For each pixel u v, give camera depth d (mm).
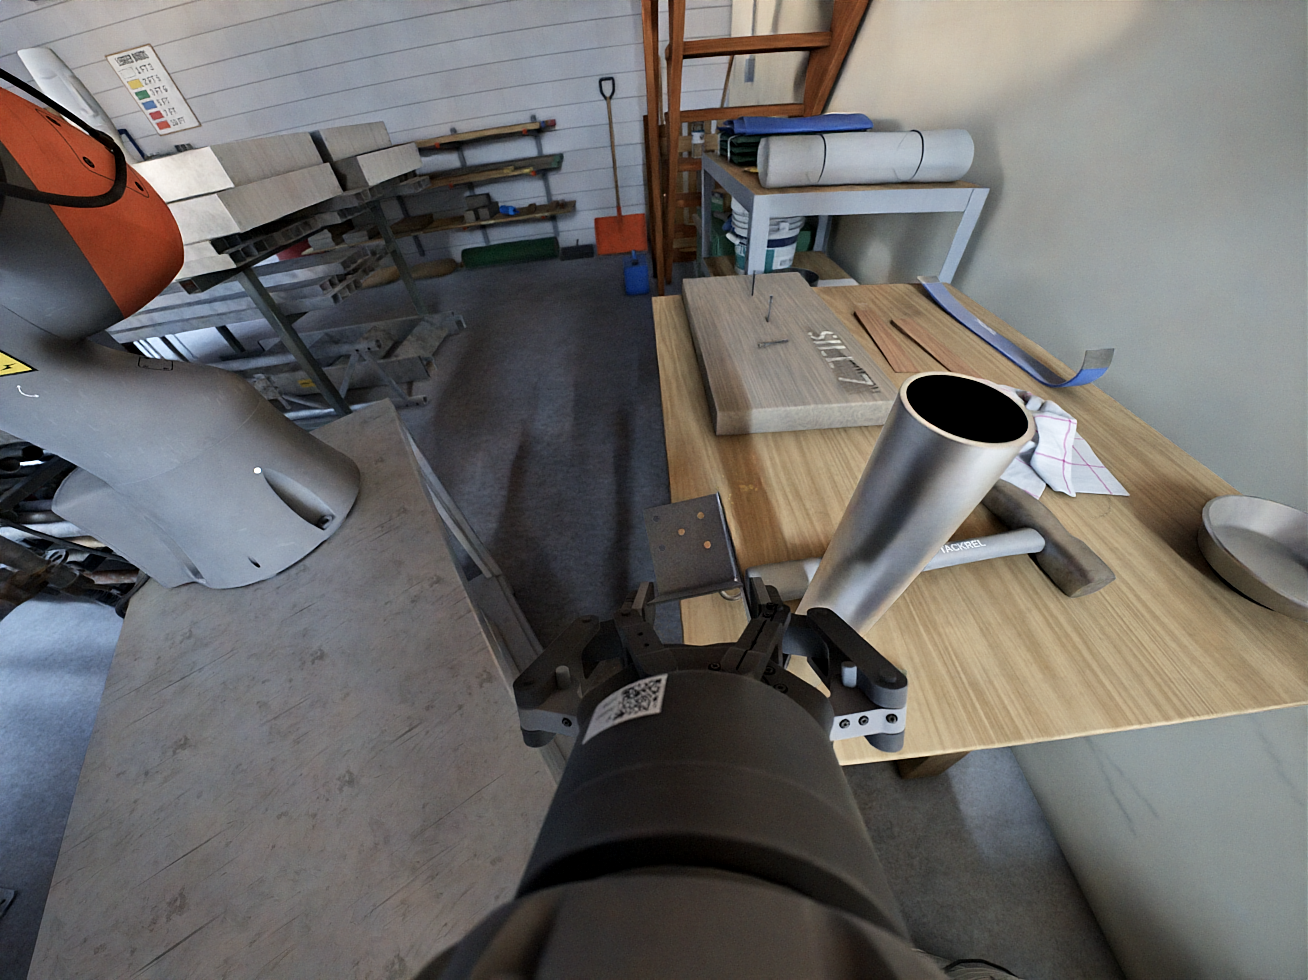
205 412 365
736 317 625
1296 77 355
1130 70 502
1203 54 424
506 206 3186
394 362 2104
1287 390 394
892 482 130
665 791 64
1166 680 257
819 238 1540
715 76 2805
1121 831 586
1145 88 488
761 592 197
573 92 2858
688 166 1811
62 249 235
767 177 781
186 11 2352
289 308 1494
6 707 1033
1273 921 405
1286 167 373
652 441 1658
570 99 2890
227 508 394
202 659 373
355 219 3429
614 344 2264
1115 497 374
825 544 370
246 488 403
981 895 664
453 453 1714
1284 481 401
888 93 1060
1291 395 391
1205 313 461
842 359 520
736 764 69
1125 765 583
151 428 331
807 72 1433
